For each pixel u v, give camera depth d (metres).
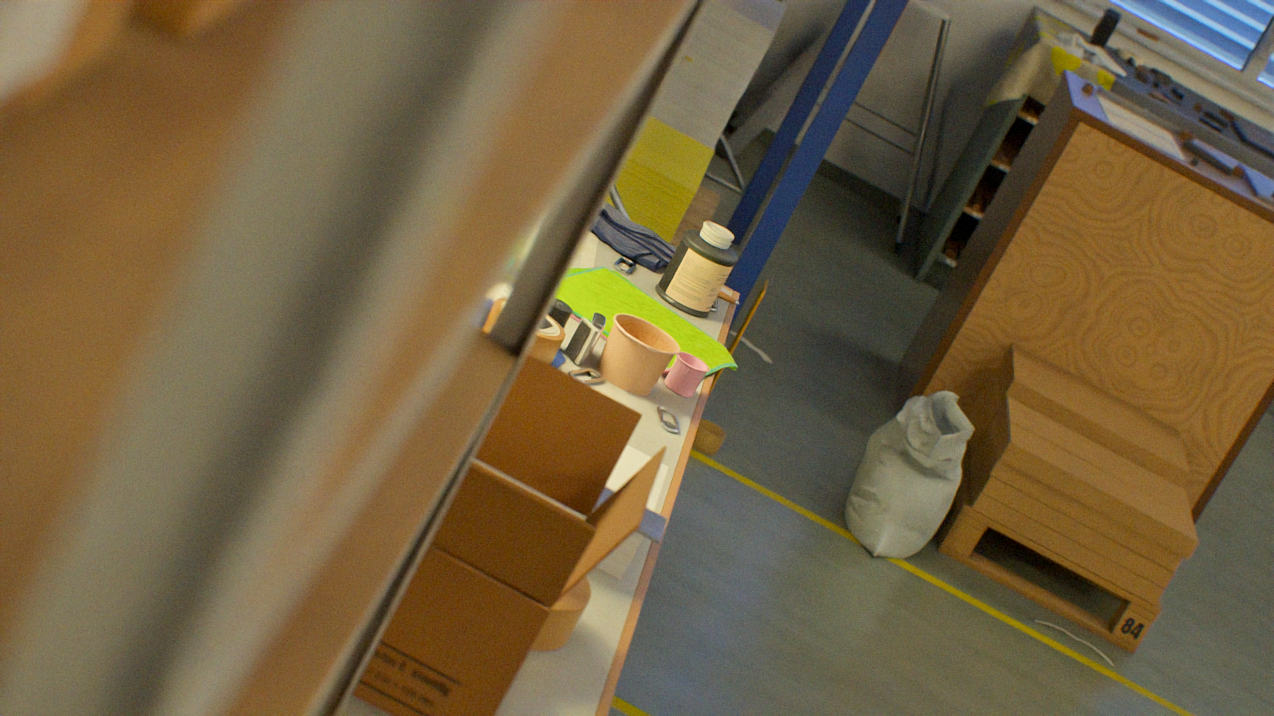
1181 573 6.718
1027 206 6.496
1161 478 6.180
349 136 0.360
